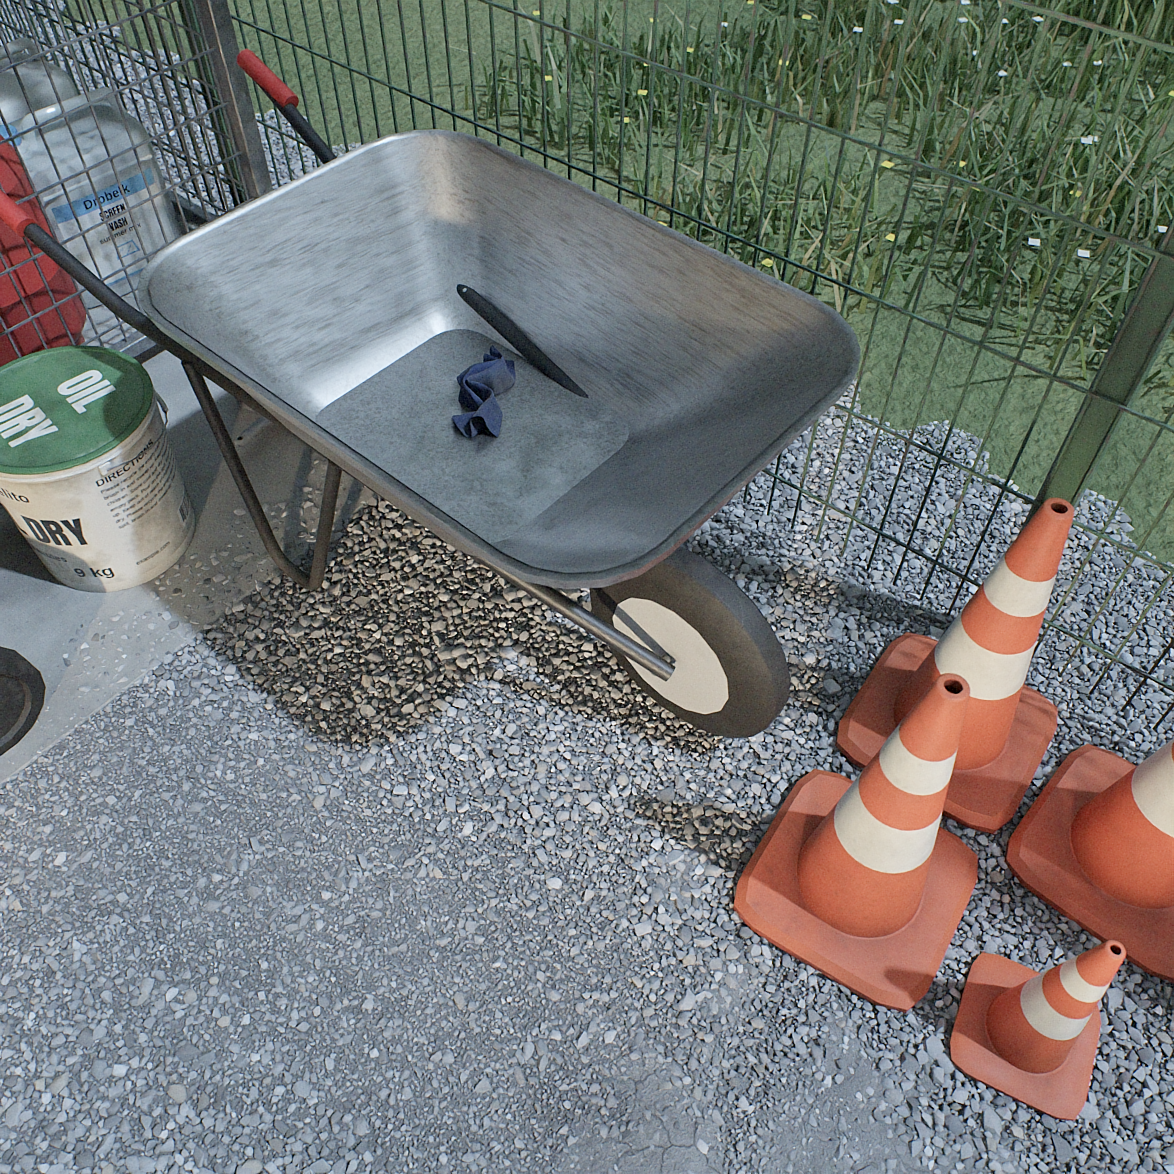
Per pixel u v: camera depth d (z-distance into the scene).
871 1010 1.390
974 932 1.449
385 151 1.642
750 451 1.239
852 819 1.298
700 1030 1.367
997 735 1.535
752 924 1.437
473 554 1.343
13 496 1.616
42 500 1.613
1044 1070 1.314
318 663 1.724
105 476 1.621
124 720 1.654
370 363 1.661
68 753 1.615
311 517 1.919
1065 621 1.785
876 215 2.565
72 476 1.589
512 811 1.554
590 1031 1.364
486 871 1.504
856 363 1.309
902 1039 1.357
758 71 2.837
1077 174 2.414
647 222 1.504
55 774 1.589
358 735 1.631
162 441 1.720
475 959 1.421
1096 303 2.282
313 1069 1.335
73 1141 1.281
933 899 1.451
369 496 1.953
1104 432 1.356
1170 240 1.161
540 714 1.665
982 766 1.579
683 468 1.329
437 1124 1.297
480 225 1.681
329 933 1.445
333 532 1.895
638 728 1.656
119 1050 1.343
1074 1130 1.294
